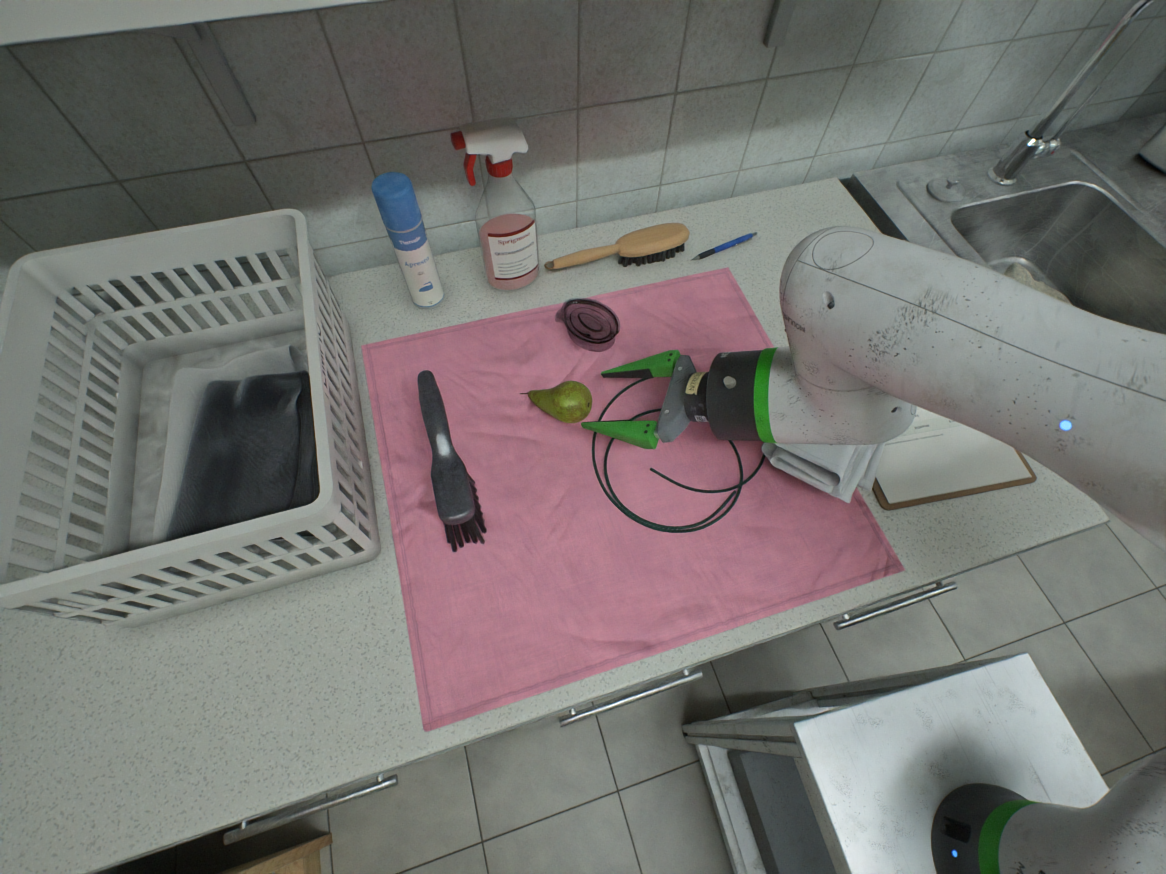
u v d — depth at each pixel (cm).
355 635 61.0
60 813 52.7
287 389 72.8
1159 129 103.3
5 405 53.7
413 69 66.8
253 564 55.1
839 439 52.9
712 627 62.4
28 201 66.5
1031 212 105.8
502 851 123.3
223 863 121.0
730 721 101.4
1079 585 155.8
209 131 65.9
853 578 65.5
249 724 56.6
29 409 56.3
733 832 114.6
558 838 124.7
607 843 124.5
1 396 53.6
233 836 62.6
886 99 92.1
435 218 85.6
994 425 33.8
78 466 60.6
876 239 40.3
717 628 62.3
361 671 59.3
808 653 145.1
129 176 67.5
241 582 58.9
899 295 36.6
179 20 32.7
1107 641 148.7
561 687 59.1
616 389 77.5
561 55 70.6
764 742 78.5
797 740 66.7
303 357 75.8
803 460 66.1
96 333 79.8
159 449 70.8
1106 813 47.4
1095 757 135.3
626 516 68.5
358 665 59.6
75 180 66.1
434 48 65.6
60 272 63.1
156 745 55.5
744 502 69.8
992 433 34.6
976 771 65.0
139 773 54.4
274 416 72.4
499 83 71.2
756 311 85.2
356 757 55.5
